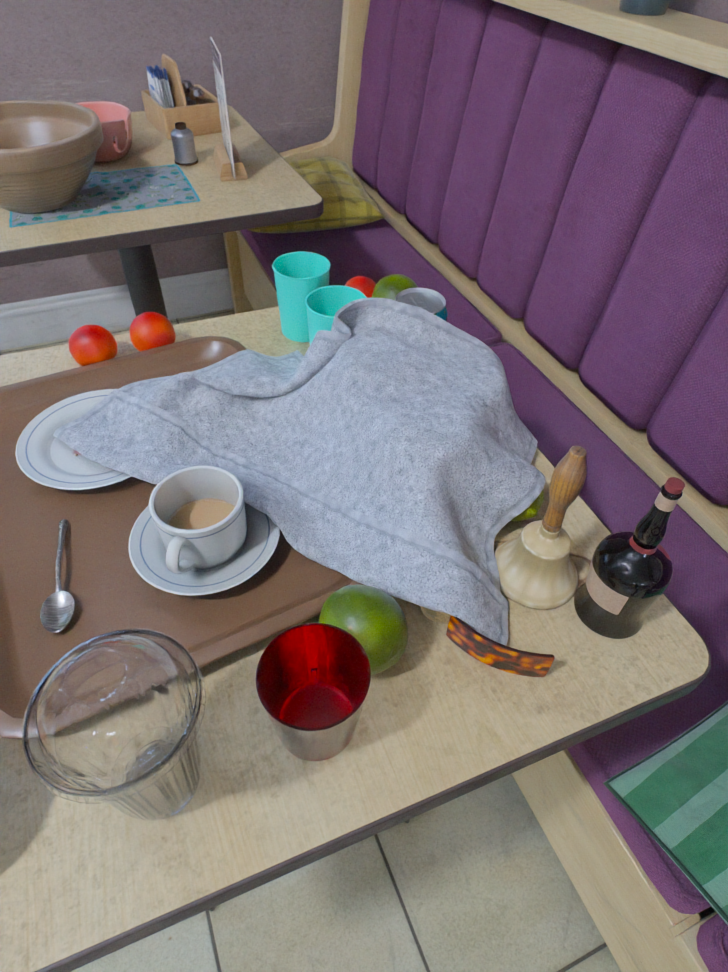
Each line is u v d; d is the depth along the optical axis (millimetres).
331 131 1978
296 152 1948
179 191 1195
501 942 983
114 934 382
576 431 1179
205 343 802
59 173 1039
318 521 605
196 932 979
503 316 1444
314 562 581
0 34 1552
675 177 955
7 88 1629
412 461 549
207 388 706
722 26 920
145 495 634
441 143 1507
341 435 625
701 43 837
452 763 461
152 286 1469
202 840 420
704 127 901
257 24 1751
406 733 475
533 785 1004
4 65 1595
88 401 714
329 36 1842
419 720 483
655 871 686
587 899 930
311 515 610
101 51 1654
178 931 980
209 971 946
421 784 450
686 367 1021
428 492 539
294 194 1206
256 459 671
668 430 1055
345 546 574
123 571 567
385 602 479
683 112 949
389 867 1050
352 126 1959
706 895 607
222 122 1246
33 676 494
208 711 482
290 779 449
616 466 1112
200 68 1768
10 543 586
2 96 1636
